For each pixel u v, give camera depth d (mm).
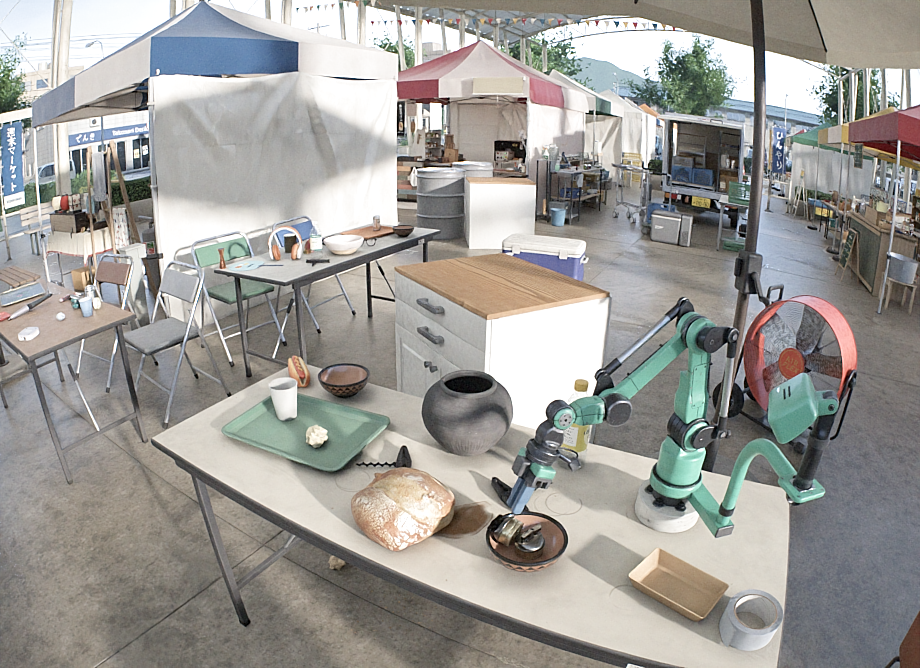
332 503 1102
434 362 2355
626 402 884
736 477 829
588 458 1254
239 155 3980
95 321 2135
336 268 2985
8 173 6807
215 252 3443
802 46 2649
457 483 1176
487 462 1250
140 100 5753
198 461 1215
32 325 2095
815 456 592
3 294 2616
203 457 1232
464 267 2540
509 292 2183
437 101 11191
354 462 1246
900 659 745
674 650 710
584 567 919
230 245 3537
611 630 771
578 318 2166
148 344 2558
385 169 5698
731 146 7949
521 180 6485
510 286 2261
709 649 697
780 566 844
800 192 10974
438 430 1206
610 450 1282
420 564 940
